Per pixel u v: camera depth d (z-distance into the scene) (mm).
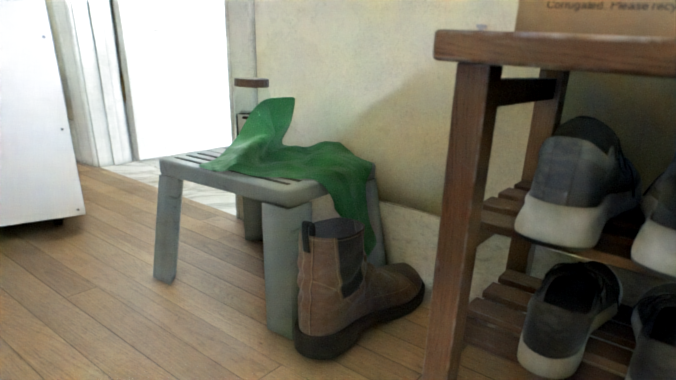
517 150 766
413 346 743
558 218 428
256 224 1077
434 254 898
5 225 1008
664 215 390
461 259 497
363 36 871
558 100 641
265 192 701
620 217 551
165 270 872
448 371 553
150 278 901
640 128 654
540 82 578
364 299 745
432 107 832
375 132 919
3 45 909
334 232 728
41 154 1008
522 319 609
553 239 432
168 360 672
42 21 935
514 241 739
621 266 439
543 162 436
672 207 382
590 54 358
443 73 801
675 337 555
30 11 918
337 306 677
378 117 904
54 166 1030
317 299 662
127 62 1591
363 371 678
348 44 895
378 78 879
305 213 722
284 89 1025
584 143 410
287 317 730
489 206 568
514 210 552
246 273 945
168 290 862
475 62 414
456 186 475
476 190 472
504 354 543
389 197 944
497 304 643
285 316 732
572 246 431
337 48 913
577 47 362
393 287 801
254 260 1004
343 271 665
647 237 408
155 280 895
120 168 1644
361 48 881
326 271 646
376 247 923
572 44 363
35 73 955
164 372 648
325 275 649
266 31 1007
